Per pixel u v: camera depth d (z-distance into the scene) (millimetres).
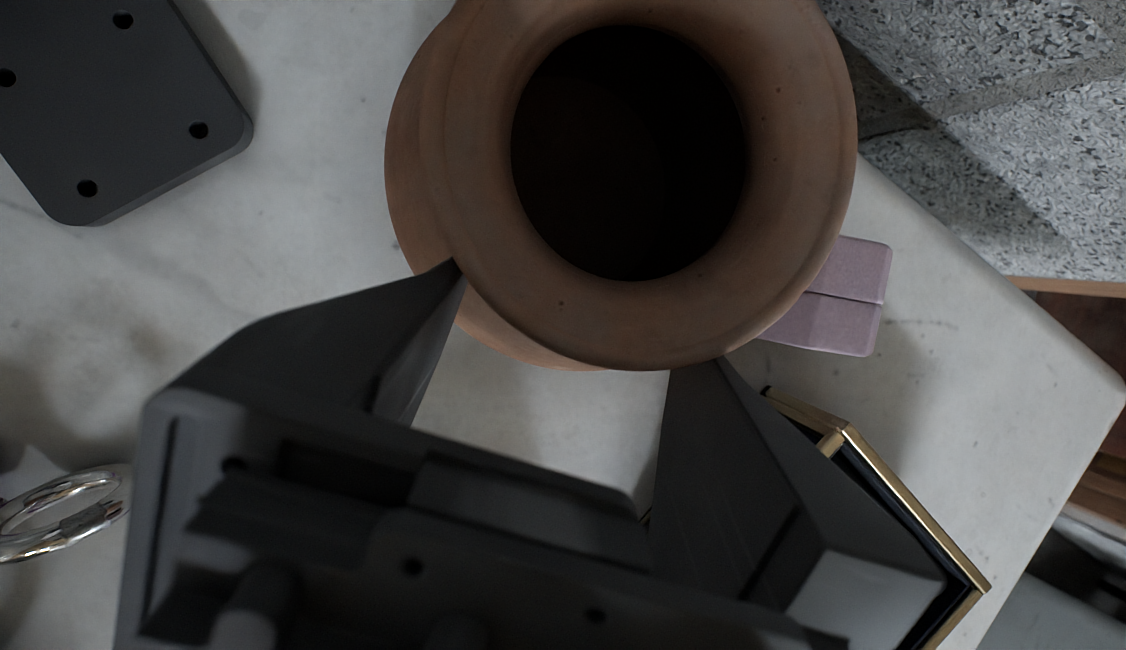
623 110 233
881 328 277
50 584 215
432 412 237
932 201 421
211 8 207
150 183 199
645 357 127
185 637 57
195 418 67
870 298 210
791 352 268
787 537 91
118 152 197
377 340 89
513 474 72
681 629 64
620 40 206
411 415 128
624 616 63
